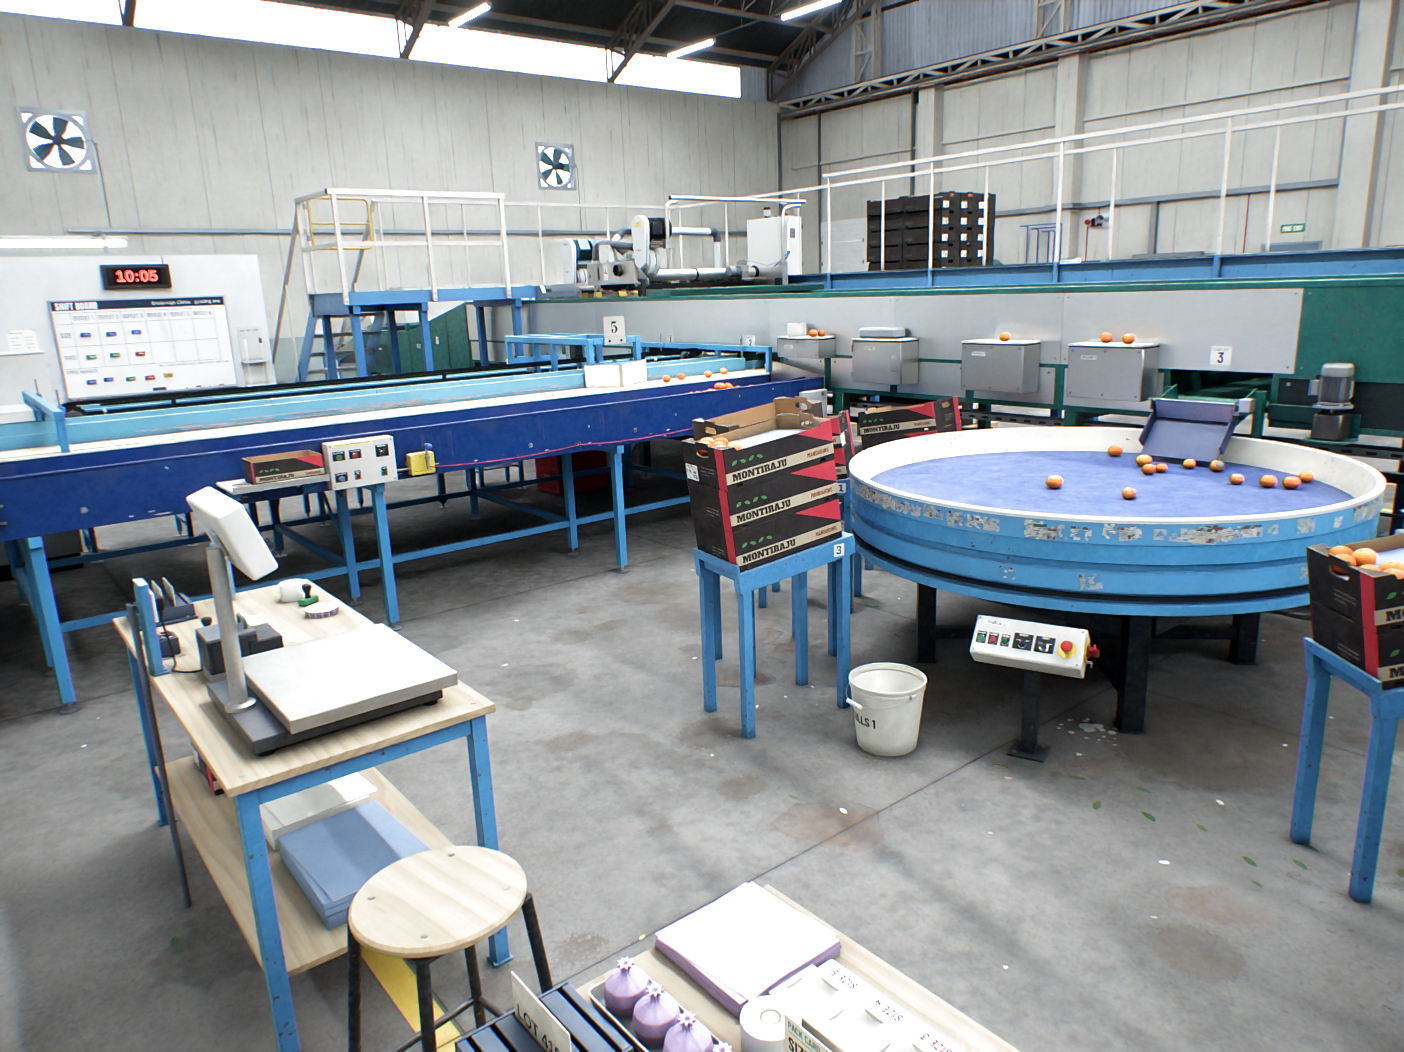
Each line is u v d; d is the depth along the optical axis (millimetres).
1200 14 17088
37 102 15729
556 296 9809
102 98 16264
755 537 3628
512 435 5360
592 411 5662
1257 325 4643
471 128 20339
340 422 5304
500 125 20728
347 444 4716
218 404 5451
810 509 3738
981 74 20650
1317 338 4454
